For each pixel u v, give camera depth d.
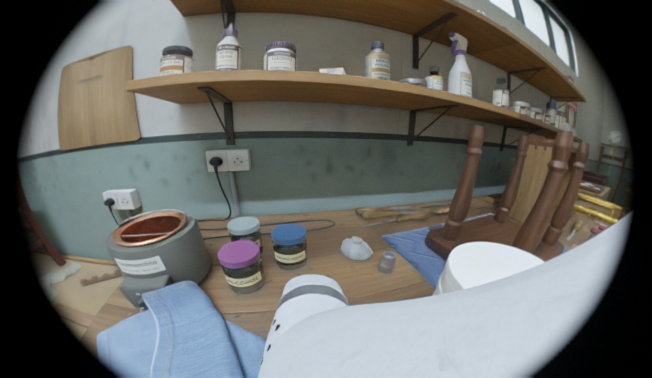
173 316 0.196
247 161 0.512
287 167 0.582
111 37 0.307
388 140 0.625
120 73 0.359
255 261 0.273
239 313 0.239
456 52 0.439
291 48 0.337
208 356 0.146
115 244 0.204
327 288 0.174
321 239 0.468
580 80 0.844
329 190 0.640
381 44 0.373
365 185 0.664
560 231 0.290
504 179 0.854
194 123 0.478
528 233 0.220
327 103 0.543
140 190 0.495
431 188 0.740
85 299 0.311
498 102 0.505
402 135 0.630
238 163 0.508
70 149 0.380
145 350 0.132
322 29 0.461
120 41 0.325
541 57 0.413
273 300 0.272
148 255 0.207
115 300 0.200
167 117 0.453
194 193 0.542
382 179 0.672
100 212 0.475
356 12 0.412
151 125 0.447
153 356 0.126
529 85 0.699
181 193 0.532
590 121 1.080
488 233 0.402
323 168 0.609
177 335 0.174
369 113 0.581
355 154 0.617
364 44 0.500
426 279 0.313
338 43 0.485
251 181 0.572
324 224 0.550
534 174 0.460
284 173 0.586
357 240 0.392
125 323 0.160
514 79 0.664
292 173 0.592
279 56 0.327
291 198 0.620
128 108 0.403
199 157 0.512
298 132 0.553
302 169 0.595
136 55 0.361
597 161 1.439
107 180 0.454
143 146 0.459
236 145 0.526
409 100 0.442
